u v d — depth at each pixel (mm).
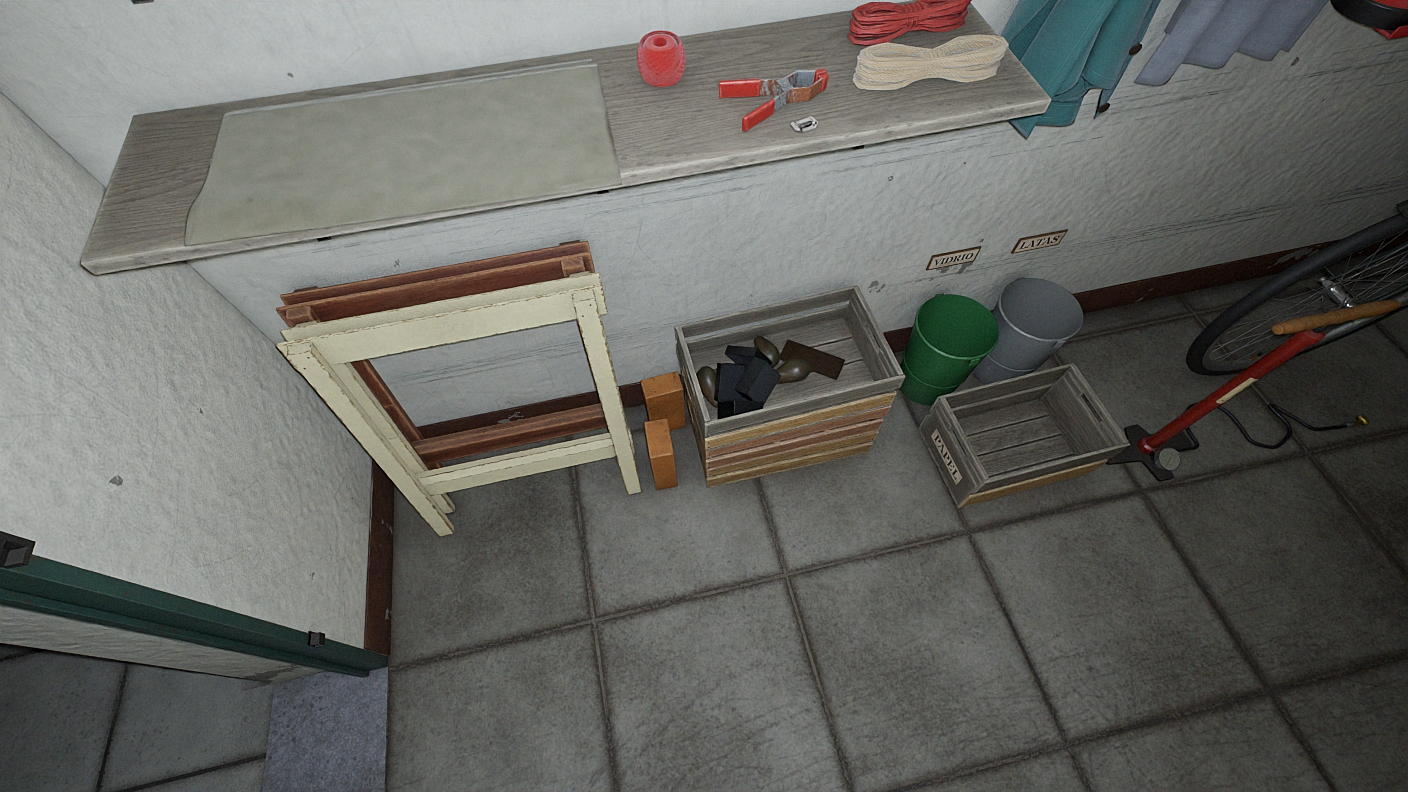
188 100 935
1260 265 2133
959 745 1504
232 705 1583
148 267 1077
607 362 1386
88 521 867
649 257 1436
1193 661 1588
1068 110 1180
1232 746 1494
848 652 1613
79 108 913
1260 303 1583
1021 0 1035
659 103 922
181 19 847
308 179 853
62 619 971
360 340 1221
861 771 1481
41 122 918
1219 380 2002
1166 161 1562
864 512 1803
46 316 870
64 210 935
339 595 1459
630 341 1700
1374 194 1919
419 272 1285
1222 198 1754
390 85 957
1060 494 1819
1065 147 1437
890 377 1557
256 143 893
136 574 925
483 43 956
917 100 912
